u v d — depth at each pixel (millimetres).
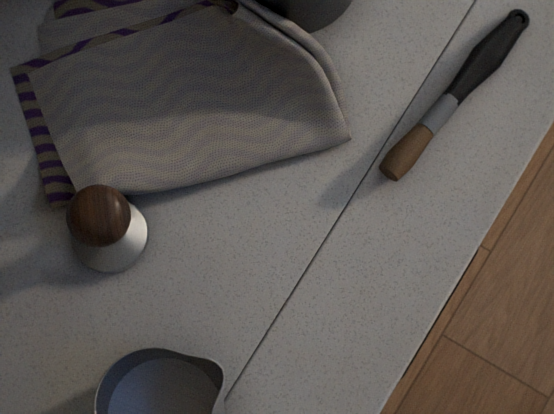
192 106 913
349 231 901
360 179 911
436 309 888
